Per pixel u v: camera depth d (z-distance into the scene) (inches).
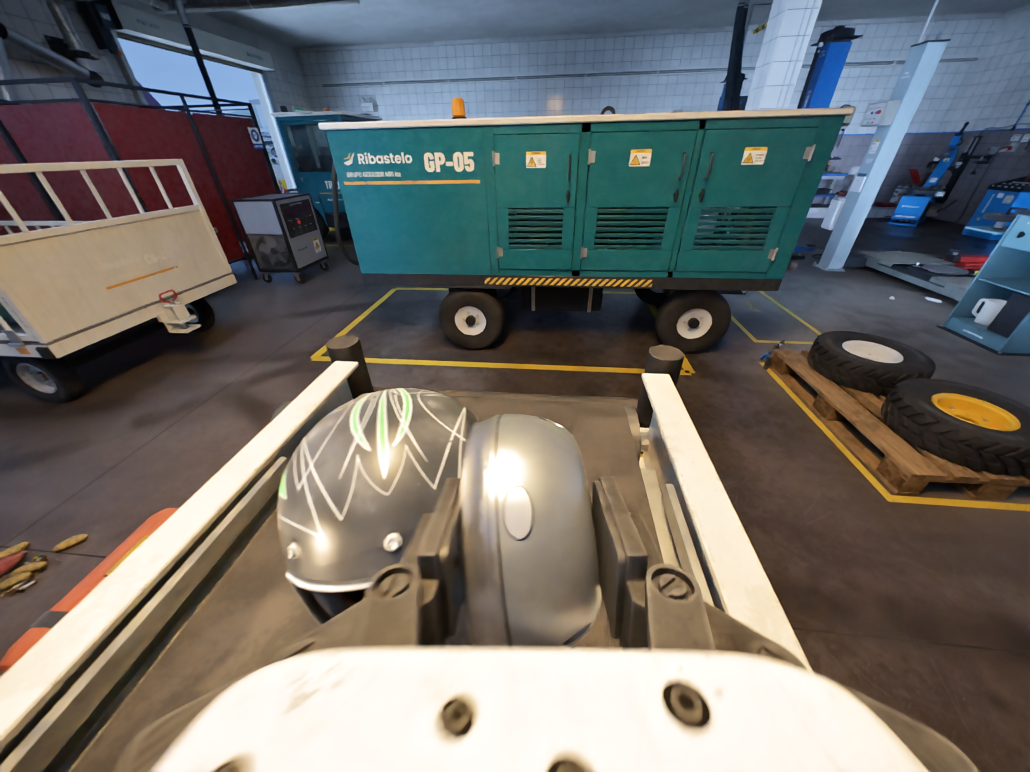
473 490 4.60
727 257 92.80
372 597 3.27
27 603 53.51
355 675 2.09
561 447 5.11
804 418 86.41
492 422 5.54
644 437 31.92
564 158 84.90
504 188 89.66
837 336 95.35
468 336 115.90
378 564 11.40
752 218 87.75
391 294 166.93
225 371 110.02
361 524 11.50
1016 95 254.05
